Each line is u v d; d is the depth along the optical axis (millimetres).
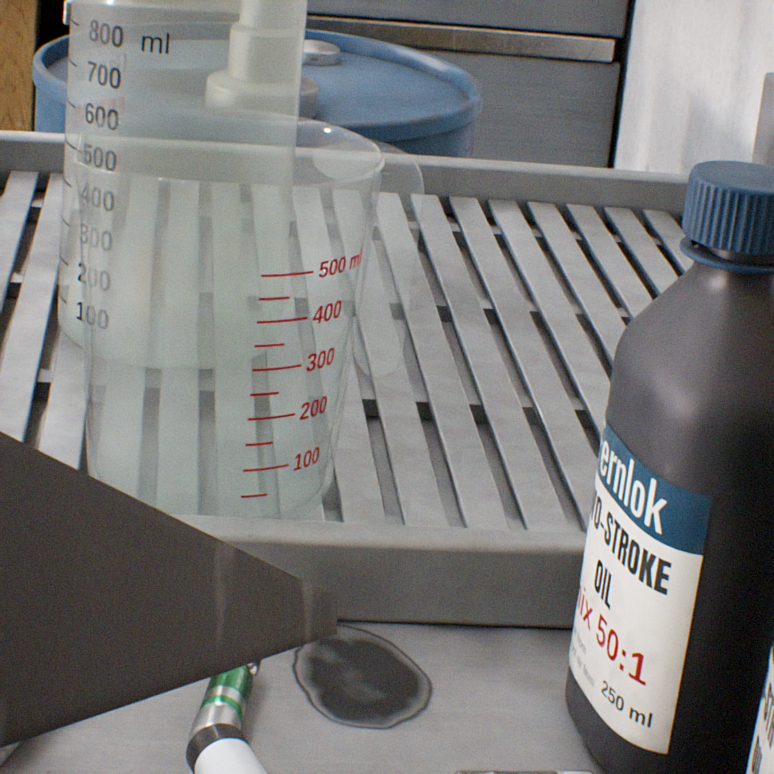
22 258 924
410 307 871
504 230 995
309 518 661
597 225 1019
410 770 542
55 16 3199
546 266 945
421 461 714
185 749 542
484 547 614
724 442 496
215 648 67
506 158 1602
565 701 585
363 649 604
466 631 621
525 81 1580
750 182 500
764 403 496
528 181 1047
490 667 601
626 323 900
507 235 987
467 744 558
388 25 1549
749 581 513
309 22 1543
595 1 1560
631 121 1564
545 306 889
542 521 675
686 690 523
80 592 59
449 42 1559
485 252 957
